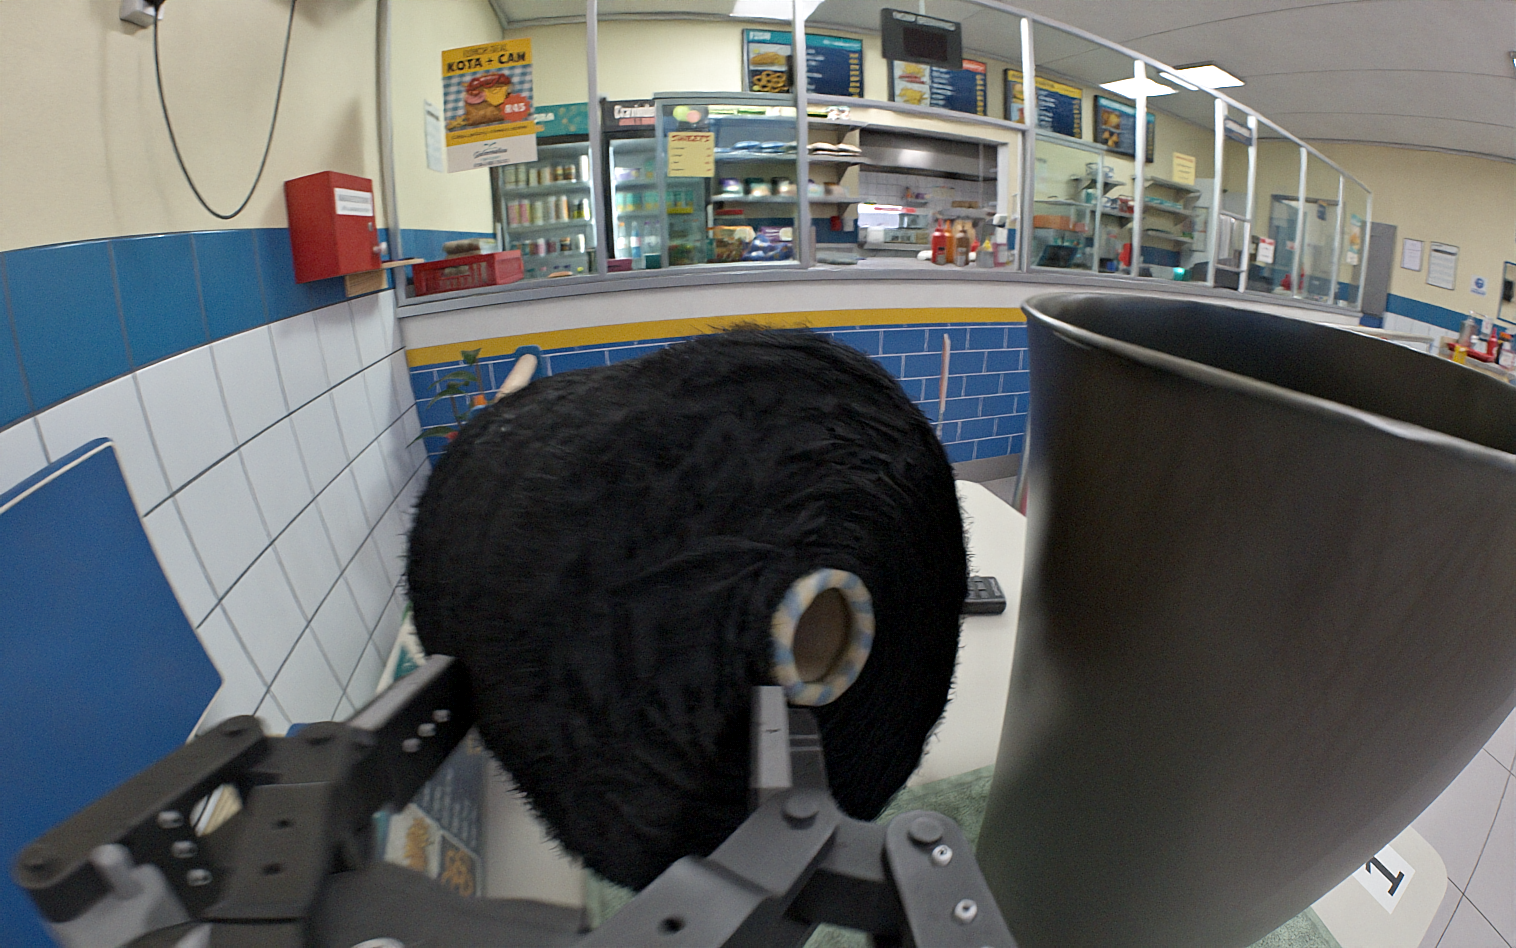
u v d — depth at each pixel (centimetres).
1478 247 197.2
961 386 214.2
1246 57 241.5
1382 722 5.3
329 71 96.5
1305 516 5.9
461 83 134.1
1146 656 9.5
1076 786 12.4
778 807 7.2
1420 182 241.5
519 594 9.0
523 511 9.6
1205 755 8.4
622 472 10.1
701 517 11.2
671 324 178.1
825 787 8.3
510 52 134.4
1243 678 7.4
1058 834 13.6
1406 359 14.4
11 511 23.3
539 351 46.8
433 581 14.4
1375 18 118.3
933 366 207.6
